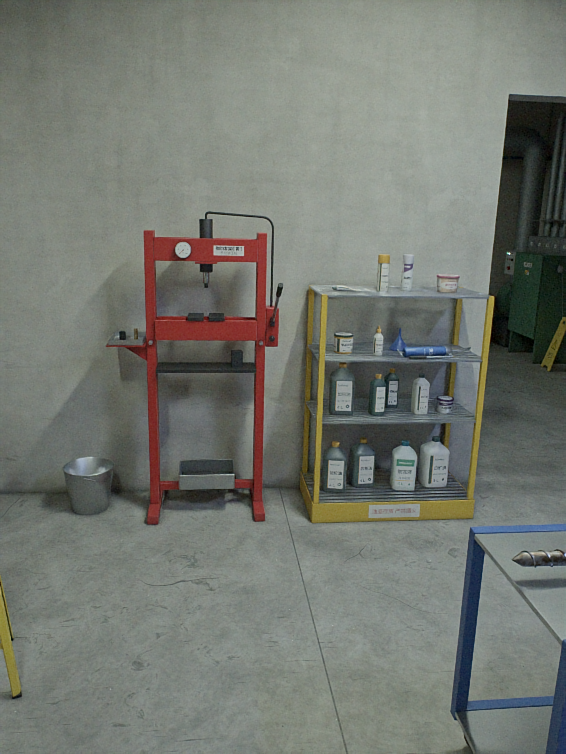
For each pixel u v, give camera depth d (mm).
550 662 2599
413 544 3501
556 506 4011
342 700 2366
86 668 2495
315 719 2274
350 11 3526
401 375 4076
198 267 3775
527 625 2831
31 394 3851
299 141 3664
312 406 3871
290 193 3728
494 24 3624
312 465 4161
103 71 3466
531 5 3620
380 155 3731
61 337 3788
